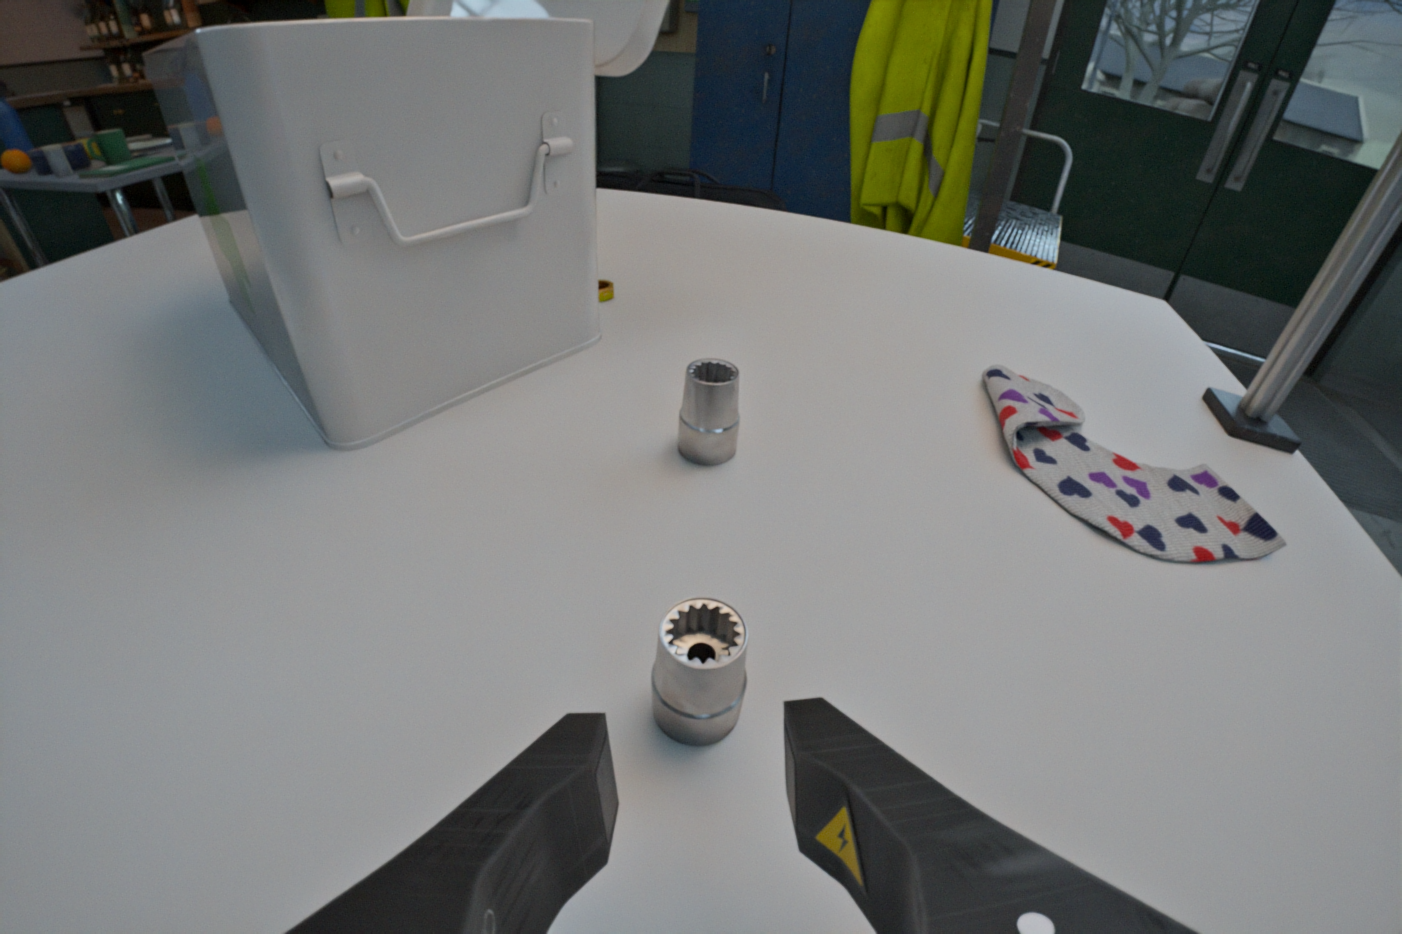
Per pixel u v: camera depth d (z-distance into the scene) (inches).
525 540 9.68
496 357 12.94
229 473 10.28
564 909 5.43
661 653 6.34
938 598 9.29
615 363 14.47
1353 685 7.91
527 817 3.42
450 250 10.78
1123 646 8.57
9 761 5.51
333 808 5.90
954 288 20.98
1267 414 14.29
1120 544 10.53
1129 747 7.16
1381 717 7.40
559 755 4.14
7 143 51.36
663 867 5.89
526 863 3.33
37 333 14.72
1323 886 5.51
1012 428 12.24
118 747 5.94
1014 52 85.95
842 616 8.92
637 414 12.79
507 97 10.00
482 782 6.44
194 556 8.56
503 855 3.11
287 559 8.78
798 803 4.11
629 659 8.07
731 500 10.85
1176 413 15.11
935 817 3.15
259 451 10.90
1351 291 11.72
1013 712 7.64
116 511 9.14
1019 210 65.44
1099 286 24.01
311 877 5.28
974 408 14.11
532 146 10.96
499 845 3.13
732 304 17.77
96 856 4.96
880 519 10.71
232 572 8.41
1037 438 13.02
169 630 7.39
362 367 10.46
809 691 7.85
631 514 10.37
